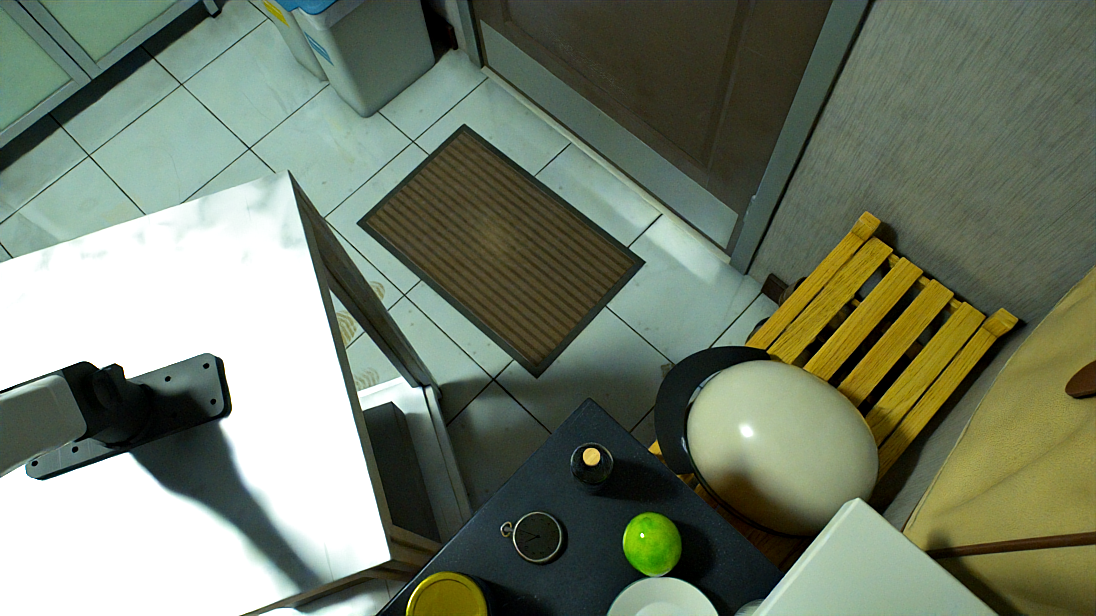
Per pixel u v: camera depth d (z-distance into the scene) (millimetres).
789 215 1497
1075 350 367
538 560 743
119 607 723
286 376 797
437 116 2015
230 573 729
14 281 854
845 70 1115
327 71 1931
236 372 801
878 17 1005
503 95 2028
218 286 838
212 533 743
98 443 763
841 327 1224
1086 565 281
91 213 1967
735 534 750
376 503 745
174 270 848
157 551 740
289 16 1833
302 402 786
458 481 1534
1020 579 321
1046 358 397
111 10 1929
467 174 1941
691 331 1765
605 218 1881
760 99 1308
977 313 1220
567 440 792
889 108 1106
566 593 739
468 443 1700
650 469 777
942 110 1038
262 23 2160
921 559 329
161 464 771
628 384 1728
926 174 1147
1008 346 1203
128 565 737
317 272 845
